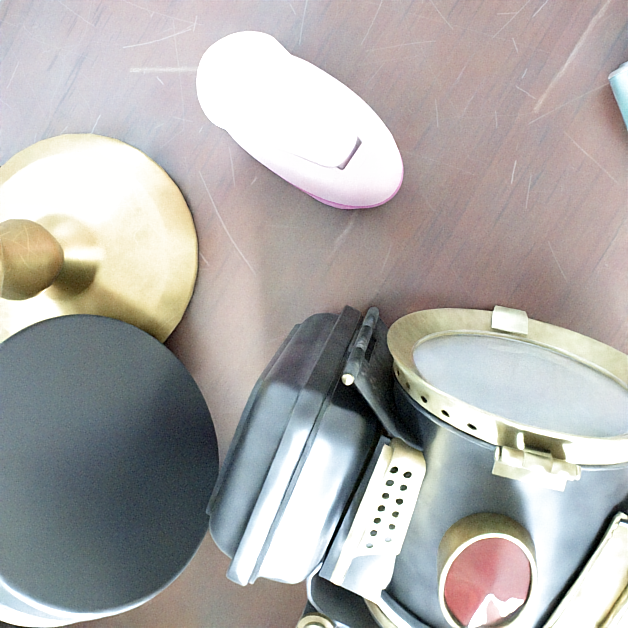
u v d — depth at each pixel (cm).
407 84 24.9
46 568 18.2
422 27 24.8
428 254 24.9
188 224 25.4
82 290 24.3
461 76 24.7
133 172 25.2
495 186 24.6
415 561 18.0
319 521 17.6
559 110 24.3
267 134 20.0
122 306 24.8
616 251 24.1
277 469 17.0
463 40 24.7
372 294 25.1
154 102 26.0
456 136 24.7
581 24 24.2
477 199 24.6
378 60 25.0
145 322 25.1
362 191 21.9
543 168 24.4
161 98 26.0
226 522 18.2
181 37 25.9
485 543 16.1
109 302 24.7
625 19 24.0
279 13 25.4
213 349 25.8
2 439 18.8
